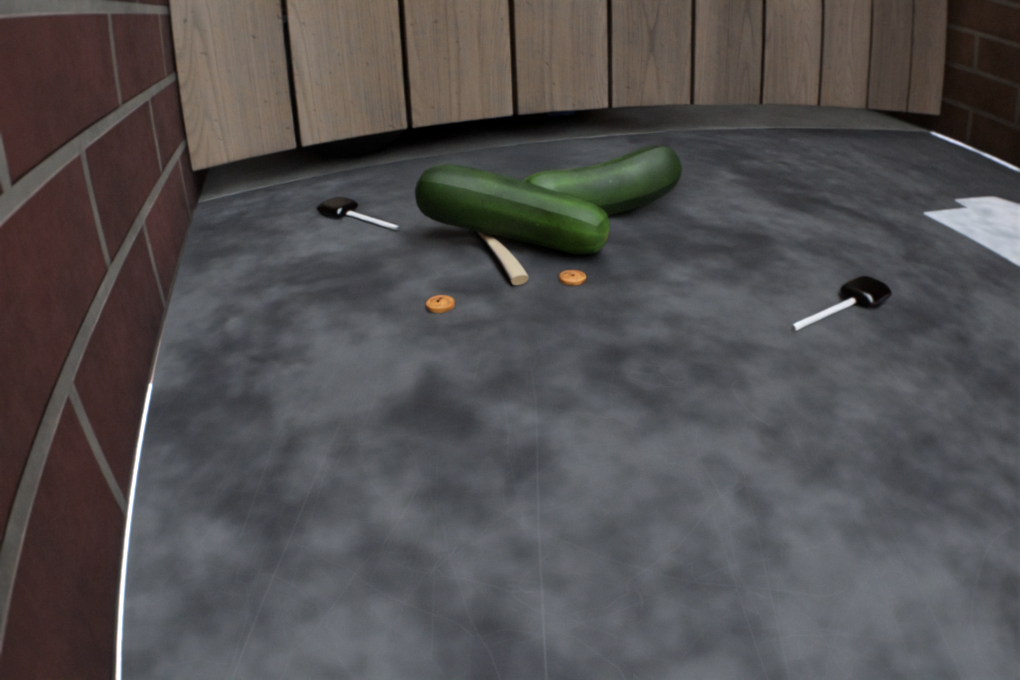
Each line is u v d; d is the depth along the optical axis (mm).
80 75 257
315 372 352
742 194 593
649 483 269
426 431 305
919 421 290
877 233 513
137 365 325
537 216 453
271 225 566
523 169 668
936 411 296
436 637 209
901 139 898
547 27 678
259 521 256
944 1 832
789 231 510
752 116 944
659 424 303
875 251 478
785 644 195
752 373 335
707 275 437
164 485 274
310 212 588
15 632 125
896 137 907
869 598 205
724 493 261
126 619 207
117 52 333
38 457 174
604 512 257
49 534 167
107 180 306
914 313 387
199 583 226
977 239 512
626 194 512
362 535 250
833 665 184
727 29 748
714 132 829
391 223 545
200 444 300
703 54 757
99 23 287
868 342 357
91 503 213
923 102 929
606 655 200
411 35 634
